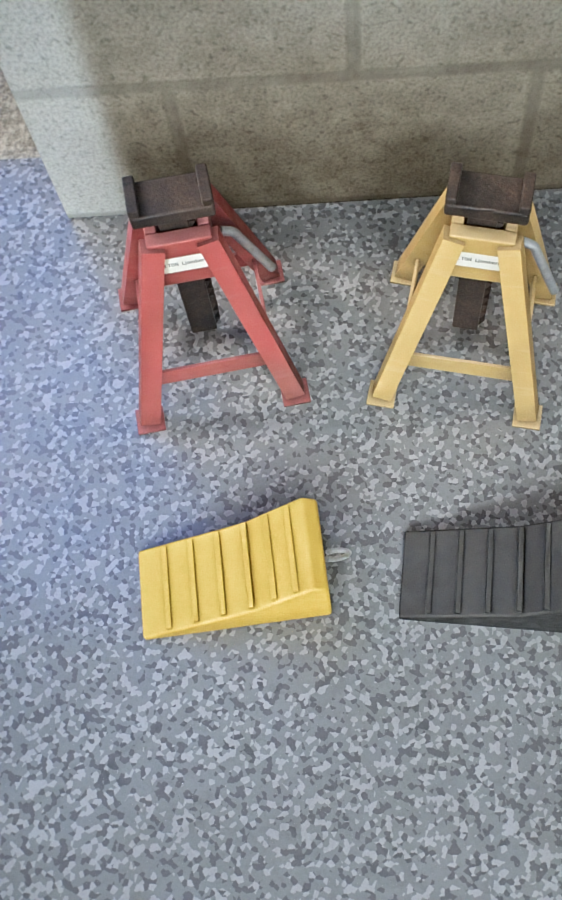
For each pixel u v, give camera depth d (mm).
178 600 1017
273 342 1043
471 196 901
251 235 1083
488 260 947
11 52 985
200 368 1066
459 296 1047
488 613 991
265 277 1176
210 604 1002
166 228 930
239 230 978
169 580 1028
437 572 1028
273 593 965
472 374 1081
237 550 1010
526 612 974
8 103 1296
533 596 976
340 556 1016
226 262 946
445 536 1040
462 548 1025
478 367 1065
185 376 1075
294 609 993
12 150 1267
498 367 1058
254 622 1018
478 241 924
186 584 1019
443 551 1035
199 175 901
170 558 1036
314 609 1004
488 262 950
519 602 977
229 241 1051
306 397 1126
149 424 1106
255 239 1099
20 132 1278
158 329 997
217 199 968
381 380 1092
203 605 1004
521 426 1110
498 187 905
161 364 1037
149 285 949
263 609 978
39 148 1112
